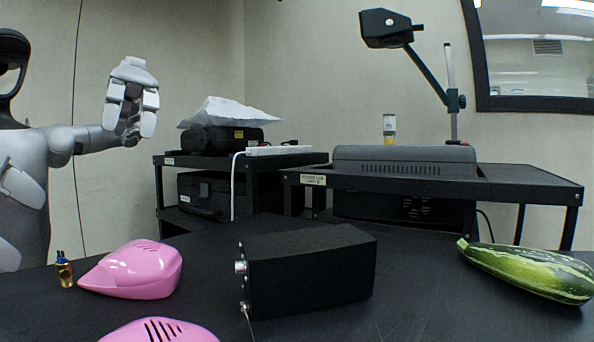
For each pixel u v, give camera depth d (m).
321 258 0.257
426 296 0.256
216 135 0.943
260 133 1.055
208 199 1.028
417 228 0.577
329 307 0.267
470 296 0.232
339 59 1.291
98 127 0.564
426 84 1.013
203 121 1.038
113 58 1.119
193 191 1.094
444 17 0.906
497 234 0.822
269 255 0.255
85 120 1.049
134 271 0.274
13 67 0.409
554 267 0.159
